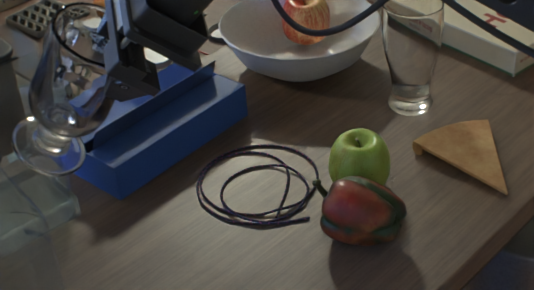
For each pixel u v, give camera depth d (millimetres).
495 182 1034
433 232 980
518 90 1223
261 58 1193
